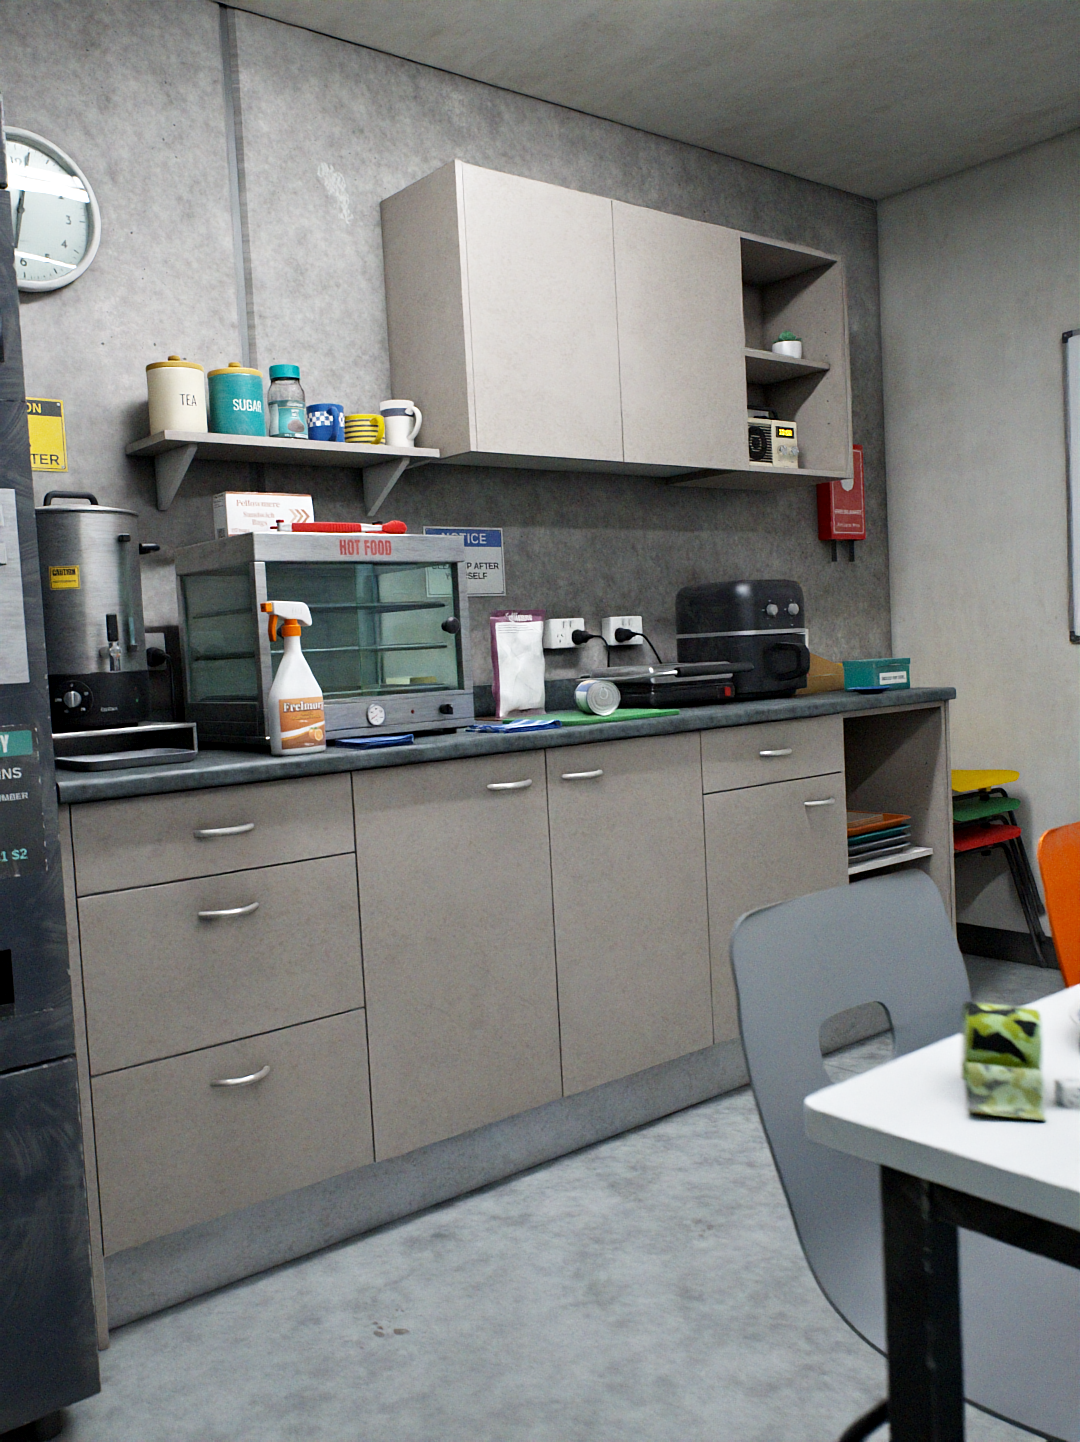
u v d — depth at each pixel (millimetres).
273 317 2779
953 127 3558
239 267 2740
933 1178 815
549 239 2884
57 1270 1720
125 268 2568
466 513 3118
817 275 3606
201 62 2664
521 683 2989
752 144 3605
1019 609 3871
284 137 2789
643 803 2714
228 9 2711
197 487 2674
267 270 2768
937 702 3407
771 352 3464
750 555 3782
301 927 2197
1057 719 3804
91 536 2217
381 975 2302
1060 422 3724
